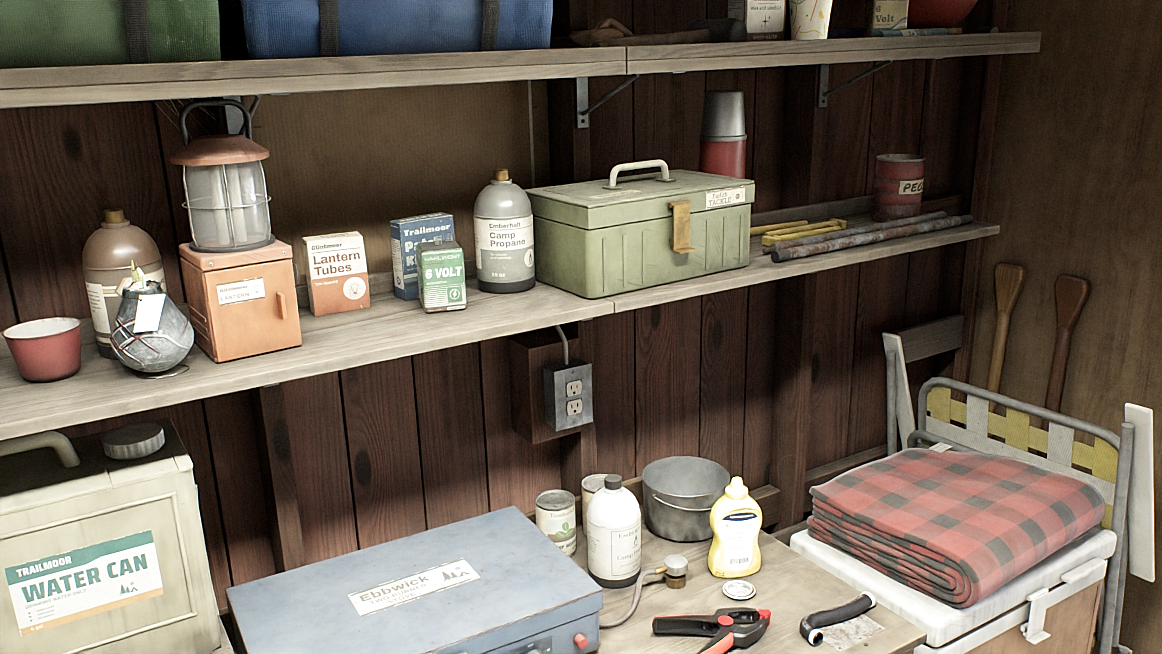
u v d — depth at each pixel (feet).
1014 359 7.649
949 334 7.858
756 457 7.522
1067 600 5.932
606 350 6.423
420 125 5.279
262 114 4.813
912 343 7.622
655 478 6.339
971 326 7.884
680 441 7.019
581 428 6.104
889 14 5.635
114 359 4.113
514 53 4.008
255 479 5.325
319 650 4.370
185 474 4.052
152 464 4.057
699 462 6.348
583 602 4.750
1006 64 7.234
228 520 5.302
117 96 3.256
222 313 3.975
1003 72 7.256
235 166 4.045
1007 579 5.334
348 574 4.986
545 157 5.758
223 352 4.017
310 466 5.484
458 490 6.076
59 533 3.819
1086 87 6.736
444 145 5.386
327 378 5.401
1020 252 7.426
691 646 4.972
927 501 5.840
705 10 6.142
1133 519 6.239
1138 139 6.492
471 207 5.578
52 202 4.437
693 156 6.398
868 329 7.850
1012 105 7.254
